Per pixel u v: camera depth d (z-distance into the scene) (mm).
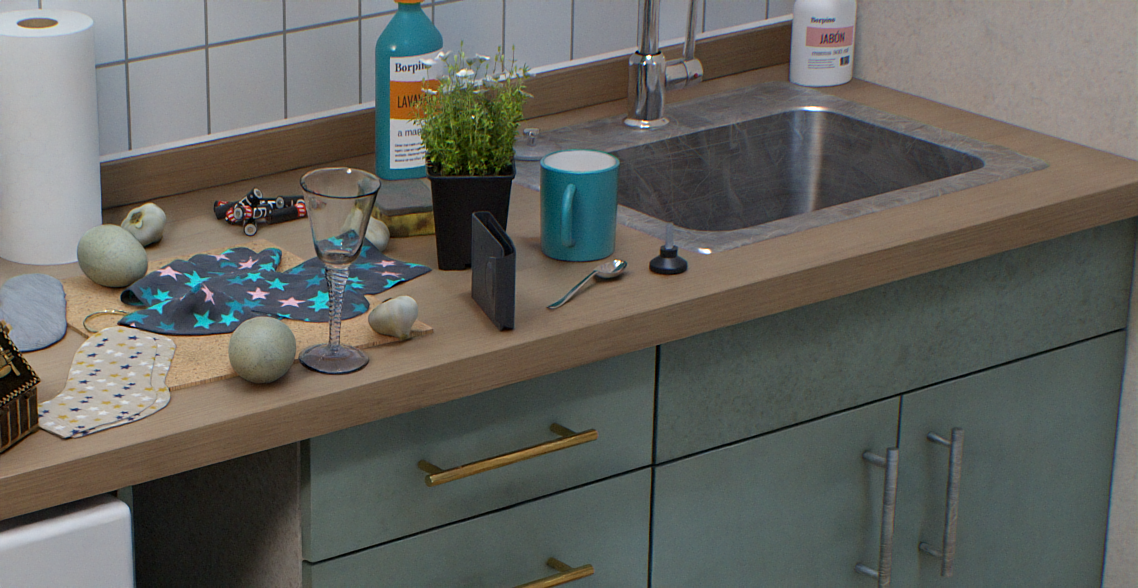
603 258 3122
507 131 3028
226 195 3331
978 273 3287
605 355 2967
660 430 3095
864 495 3299
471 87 3044
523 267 3100
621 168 3478
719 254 3128
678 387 3090
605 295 3019
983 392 3353
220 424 2729
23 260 3128
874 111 3573
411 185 3247
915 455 3325
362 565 2928
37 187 3093
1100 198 3299
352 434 2869
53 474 2644
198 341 2903
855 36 3706
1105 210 3310
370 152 3464
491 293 2923
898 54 3654
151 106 3289
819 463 3243
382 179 3377
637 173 3494
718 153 3555
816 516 3267
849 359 3218
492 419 2962
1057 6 3436
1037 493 3460
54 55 3044
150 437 2694
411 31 3315
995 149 3429
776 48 3765
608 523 3096
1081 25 3414
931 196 3285
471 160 3043
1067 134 3466
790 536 3255
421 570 2973
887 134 3526
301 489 2876
